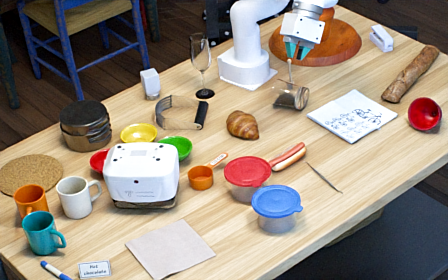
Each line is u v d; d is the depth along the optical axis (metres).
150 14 4.570
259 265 2.189
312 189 2.397
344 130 2.565
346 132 2.558
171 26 4.811
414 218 3.132
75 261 2.248
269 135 2.600
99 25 4.583
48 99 4.350
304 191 2.393
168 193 2.320
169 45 4.656
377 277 2.923
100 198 2.436
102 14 4.098
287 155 2.470
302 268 2.987
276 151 2.538
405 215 3.148
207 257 2.221
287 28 2.304
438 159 2.459
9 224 2.378
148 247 2.264
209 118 2.689
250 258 2.211
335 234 2.292
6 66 4.139
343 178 2.422
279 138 2.585
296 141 2.567
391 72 2.808
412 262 2.962
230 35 4.487
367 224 3.122
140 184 2.294
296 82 2.804
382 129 2.580
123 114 2.740
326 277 2.944
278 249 2.228
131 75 4.458
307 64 2.866
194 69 2.908
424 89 2.722
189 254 2.235
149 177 2.279
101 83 4.423
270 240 2.256
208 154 2.552
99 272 2.195
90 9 4.115
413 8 4.776
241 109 2.712
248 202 2.377
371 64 2.853
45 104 4.318
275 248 2.231
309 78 2.816
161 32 4.769
